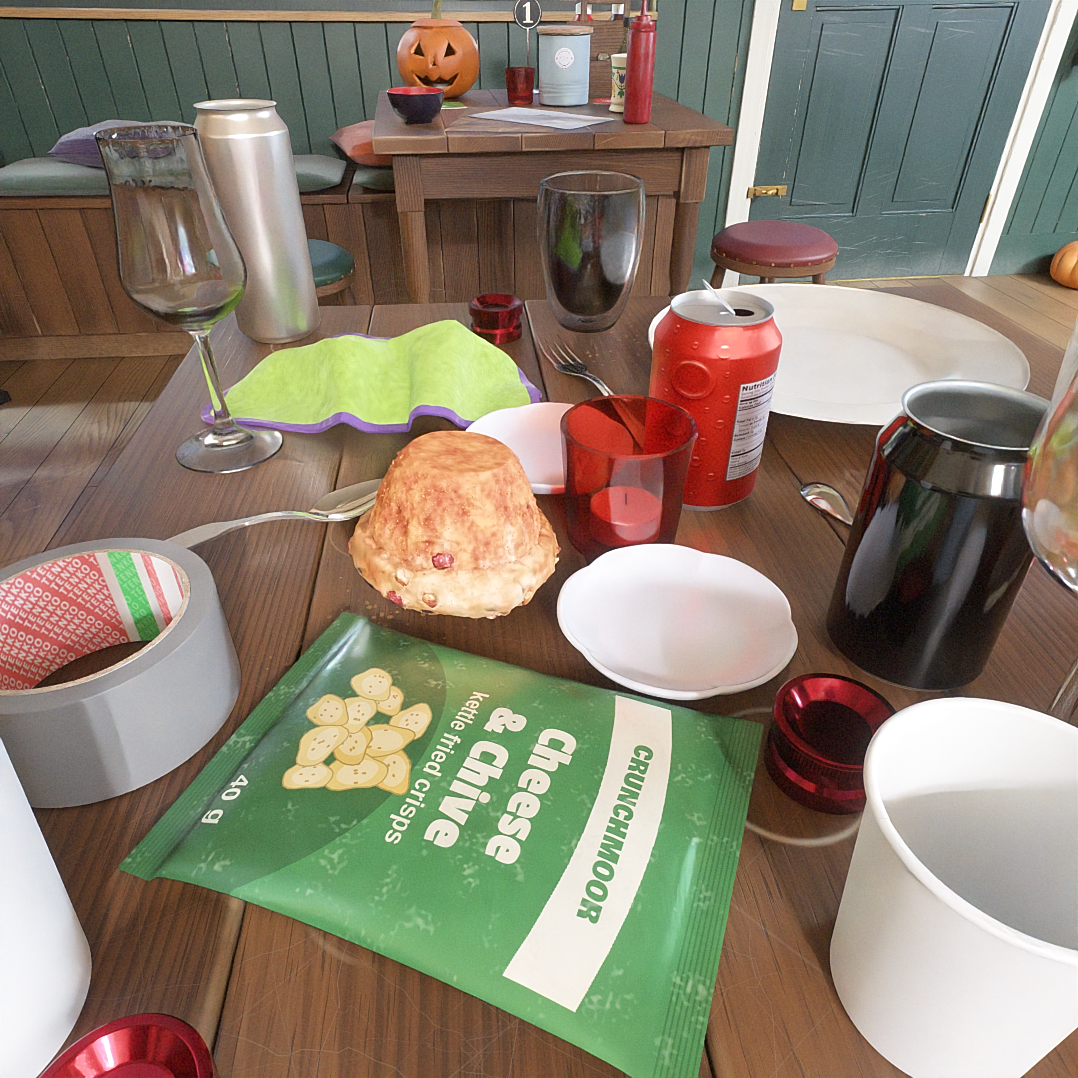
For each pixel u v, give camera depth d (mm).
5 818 190
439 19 1821
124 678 273
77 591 337
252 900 250
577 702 306
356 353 525
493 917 237
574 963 229
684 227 1682
